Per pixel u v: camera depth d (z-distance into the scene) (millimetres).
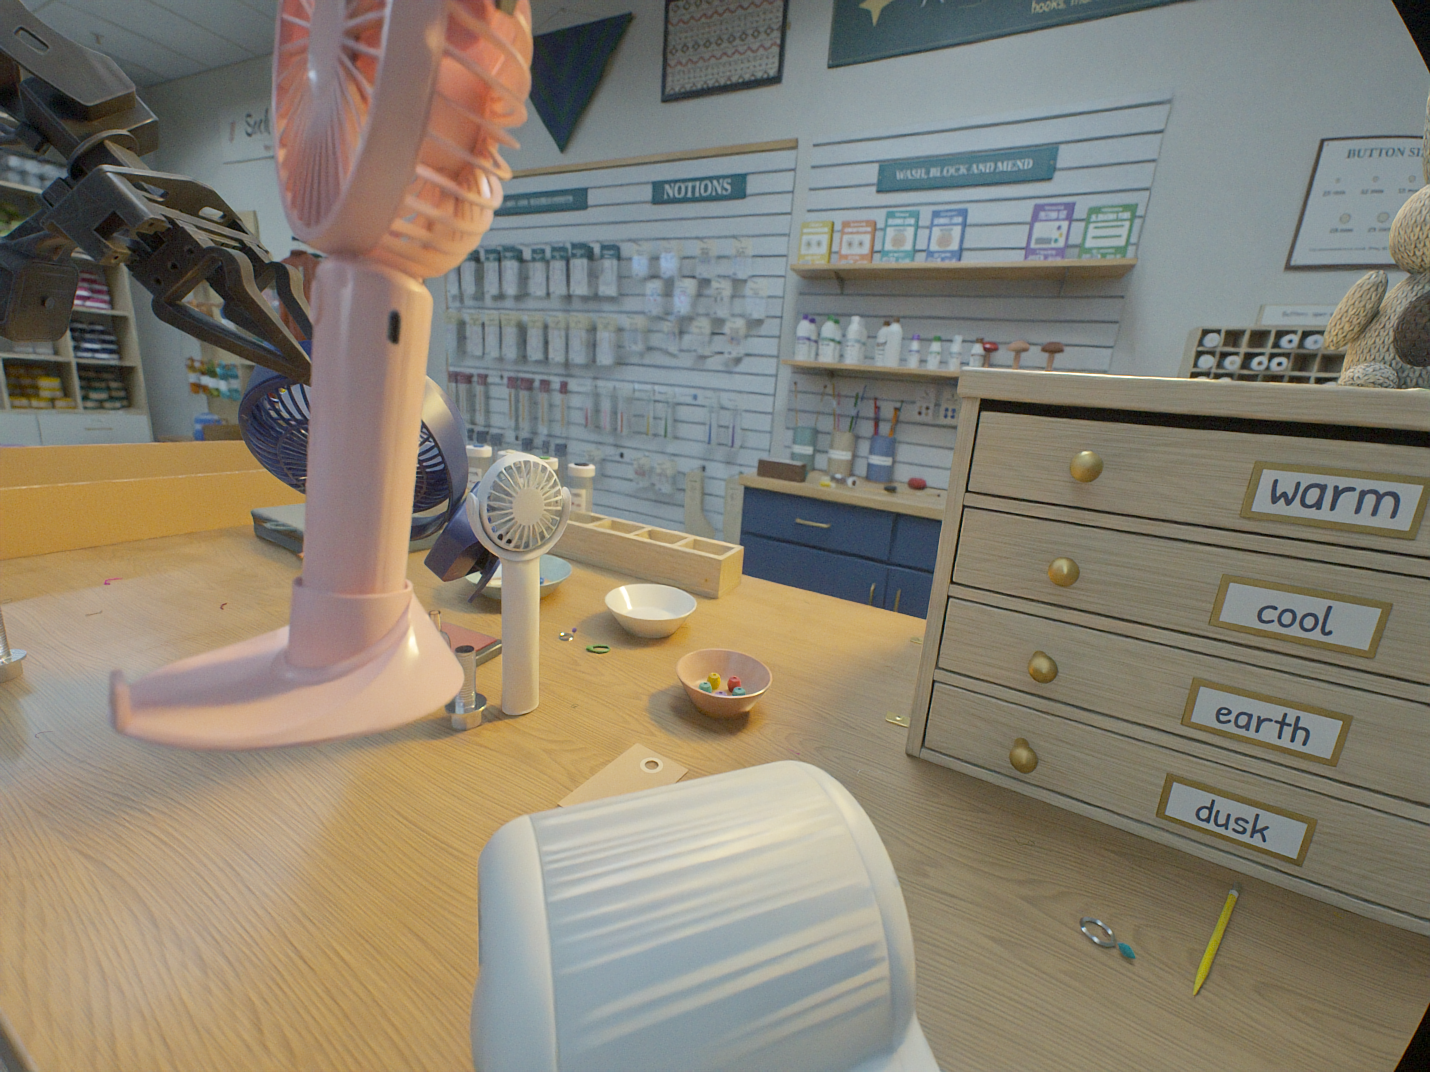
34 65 305
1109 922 321
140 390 4627
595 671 543
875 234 2278
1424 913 329
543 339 3112
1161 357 1940
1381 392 303
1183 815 375
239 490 872
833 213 2340
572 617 659
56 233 297
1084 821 399
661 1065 154
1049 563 389
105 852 311
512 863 176
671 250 2610
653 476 2951
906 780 425
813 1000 174
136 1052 226
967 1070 243
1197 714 363
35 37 308
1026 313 2082
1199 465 345
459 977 261
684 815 200
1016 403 449
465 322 3419
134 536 774
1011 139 2024
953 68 2087
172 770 372
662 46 2587
